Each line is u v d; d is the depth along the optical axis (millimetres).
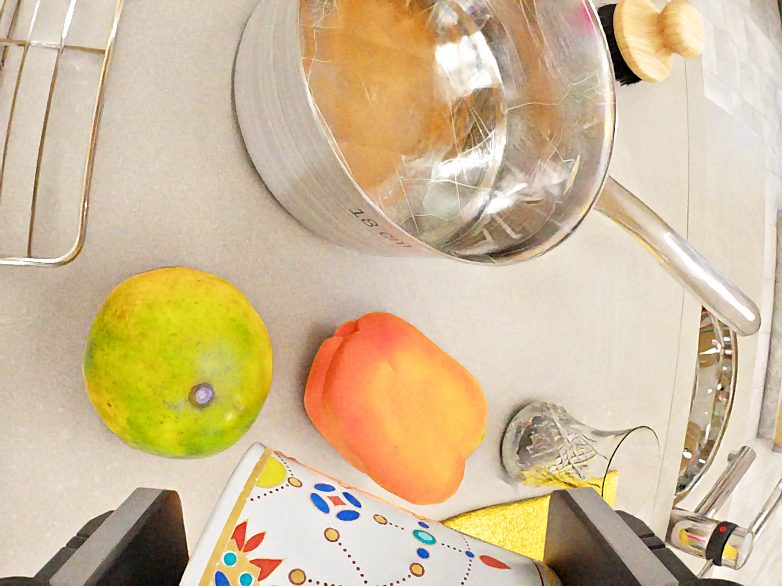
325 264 295
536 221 285
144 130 240
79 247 210
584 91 292
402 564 76
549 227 271
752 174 793
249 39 237
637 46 377
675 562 71
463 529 352
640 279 446
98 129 210
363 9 289
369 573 73
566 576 84
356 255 304
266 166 251
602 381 426
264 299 278
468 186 336
